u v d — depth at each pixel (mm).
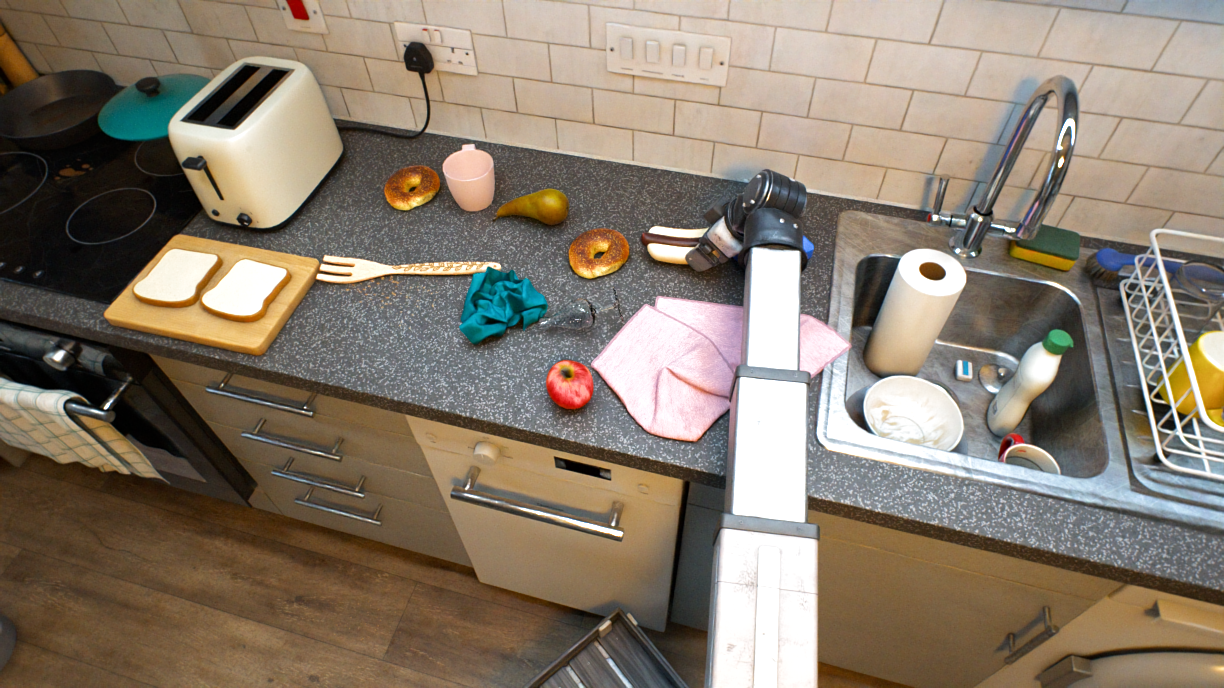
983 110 1116
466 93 1357
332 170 1364
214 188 1201
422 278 1194
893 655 1378
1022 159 1159
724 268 1196
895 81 1119
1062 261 1163
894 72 1108
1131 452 969
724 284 1173
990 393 1232
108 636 1721
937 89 1110
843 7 1056
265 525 1895
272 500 1681
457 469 1231
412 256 1228
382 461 1329
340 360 1089
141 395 1285
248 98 1216
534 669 1658
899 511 918
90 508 1935
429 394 1046
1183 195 1131
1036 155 1148
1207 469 926
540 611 1741
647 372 1060
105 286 1188
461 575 1801
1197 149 1072
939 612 1183
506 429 1019
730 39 1131
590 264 1176
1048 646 1189
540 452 1092
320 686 1643
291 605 1761
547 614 1737
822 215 1274
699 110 1251
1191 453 938
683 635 1700
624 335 1108
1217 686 1038
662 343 1091
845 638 1377
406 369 1076
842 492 936
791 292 908
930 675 1405
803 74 1150
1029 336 1236
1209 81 997
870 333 1253
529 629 1715
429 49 1294
